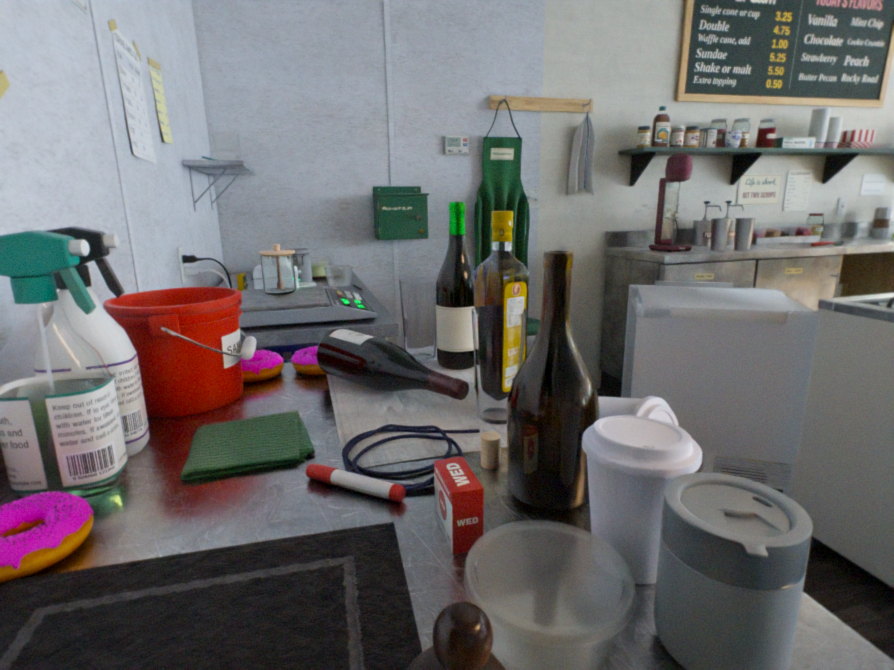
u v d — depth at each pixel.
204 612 0.405
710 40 3.072
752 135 3.315
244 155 2.557
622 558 0.431
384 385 0.835
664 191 2.935
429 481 0.578
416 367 0.816
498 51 2.772
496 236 0.782
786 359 1.855
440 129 2.782
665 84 3.074
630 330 2.333
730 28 3.089
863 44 3.364
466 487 0.465
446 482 0.474
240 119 2.517
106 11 1.168
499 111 2.846
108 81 1.136
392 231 2.681
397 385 0.826
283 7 2.461
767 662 0.325
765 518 0.337
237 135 2.529
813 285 3.018
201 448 0.665
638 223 3.239
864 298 1.722
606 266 3.224
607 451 0.417
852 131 3.302
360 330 1.484
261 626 0.391
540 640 0.380
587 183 3.037
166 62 1.728
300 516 0.532
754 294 2.151
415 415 0.776
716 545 0.316
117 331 0.643
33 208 0.761
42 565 0.453
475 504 0.465
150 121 1.455
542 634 0.385
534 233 3.065
